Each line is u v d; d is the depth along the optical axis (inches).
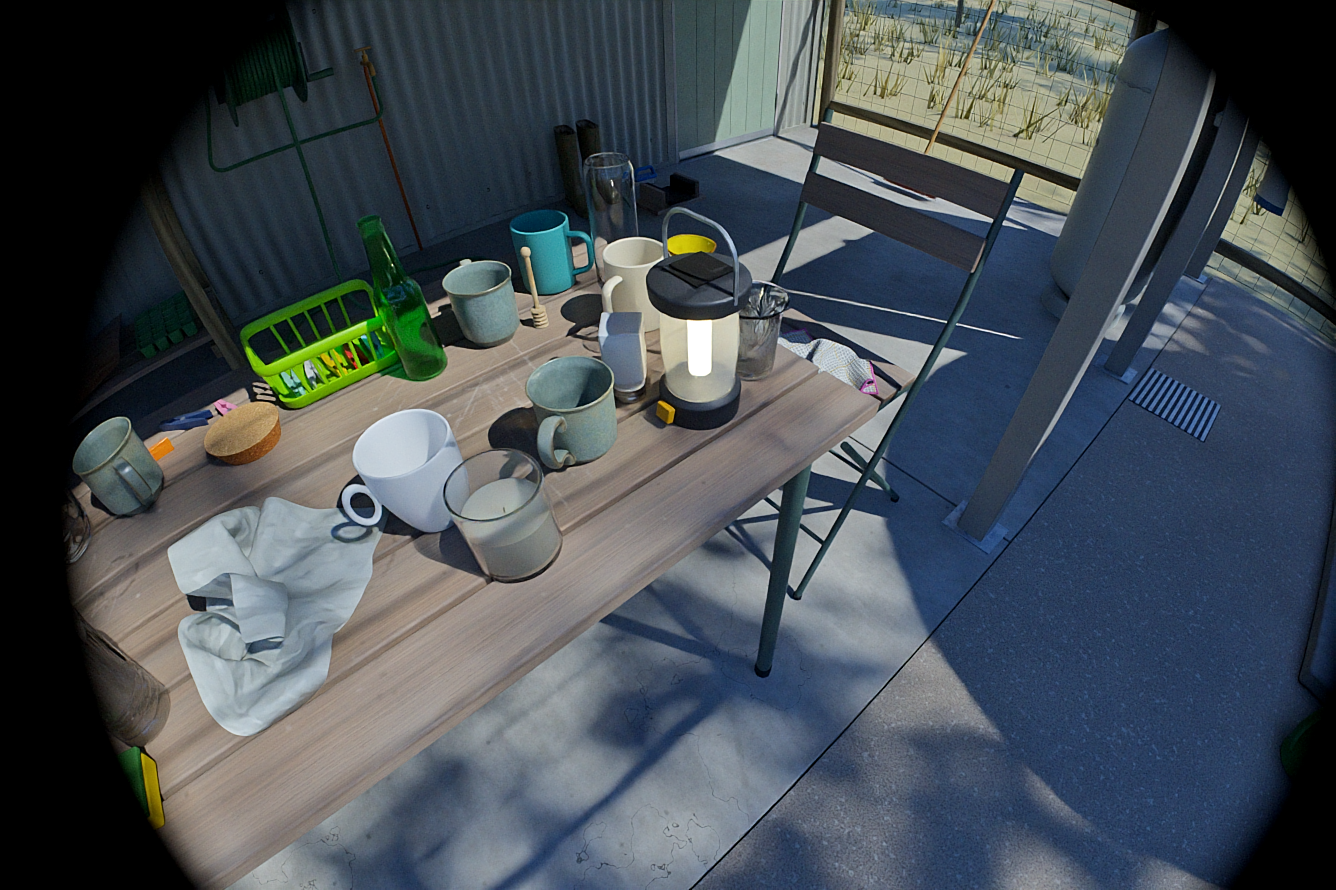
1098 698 45.30
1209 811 38.39
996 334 81.01
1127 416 69.57
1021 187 124.70
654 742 43.31
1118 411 70.19
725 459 23.45
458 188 97.22
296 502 21.71
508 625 18.36
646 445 23.96
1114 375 74.91
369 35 72.85
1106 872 36.36
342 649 17.61
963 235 36.83
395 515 19.51
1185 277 97.21
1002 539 56.43
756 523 57.56
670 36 105.88
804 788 41.17
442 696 16.72
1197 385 74.64
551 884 36.61
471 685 16.98
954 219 108.11
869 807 40.22
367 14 70.68
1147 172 29.98
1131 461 64.13
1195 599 51.50
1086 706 44.88
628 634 49.34
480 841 38.23
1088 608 51.11
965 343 79.24
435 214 96.87
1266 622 49.43
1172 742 42.43
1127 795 39.92
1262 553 55.05
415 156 88.93
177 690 16.26
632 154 117.43
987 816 39.54
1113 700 45.12
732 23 113.18
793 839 38.84
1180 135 27.44
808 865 37.69
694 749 43.00
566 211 108.00
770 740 43.49
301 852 36.70
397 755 15.62
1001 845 38.15
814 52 132.47
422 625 18.64
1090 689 45.86
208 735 15.41
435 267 92.95
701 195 111.22
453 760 41.96
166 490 22.06
